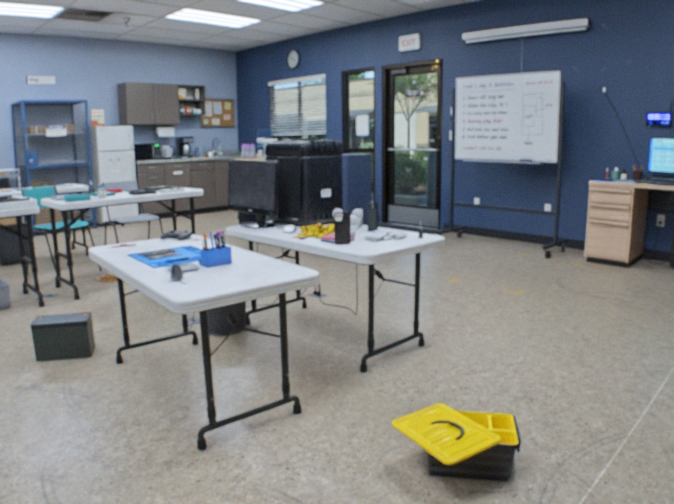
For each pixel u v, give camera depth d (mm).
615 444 1895
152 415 2175
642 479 1668
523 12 5505
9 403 2220
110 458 1848
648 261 4872
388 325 3282
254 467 1824
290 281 1971
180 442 1975
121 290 2652
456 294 3926
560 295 3852
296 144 3054
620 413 2122
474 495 1651
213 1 5820
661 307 3505
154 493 1660
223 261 2203
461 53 6129
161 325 3294
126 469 1786
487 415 1887
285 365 2123
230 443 1976
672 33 4501
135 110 7708
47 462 1796
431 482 1729
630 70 4840
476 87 5556
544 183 5675
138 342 2767
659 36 4589
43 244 6080
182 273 1960
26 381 2451
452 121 5819
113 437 1992
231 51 9134
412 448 1938
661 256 4910
